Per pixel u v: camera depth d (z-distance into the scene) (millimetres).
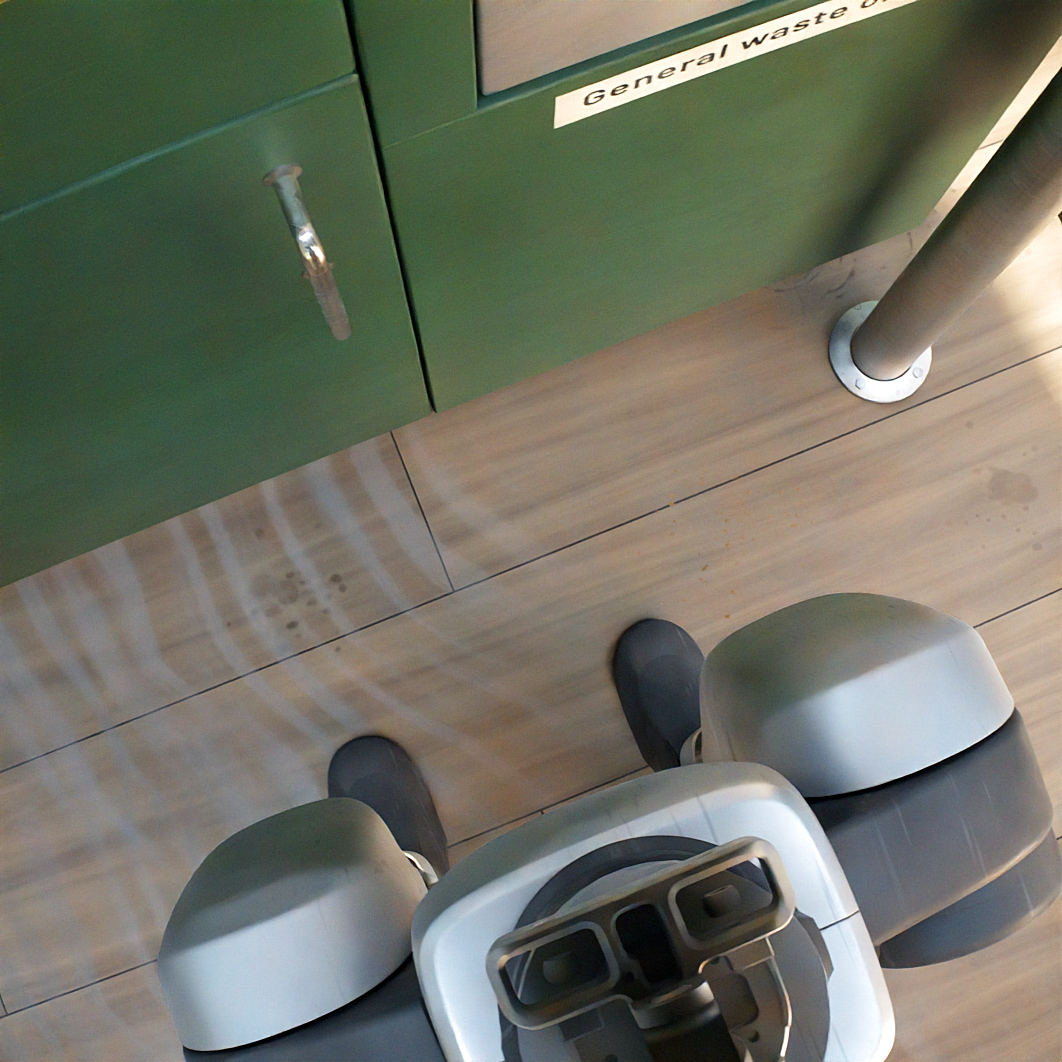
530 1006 414
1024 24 817
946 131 964
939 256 1006
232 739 1232
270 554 1254
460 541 1257
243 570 1252
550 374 1278
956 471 1267
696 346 1282
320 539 1256
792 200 985
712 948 405
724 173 878
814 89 797
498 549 1256
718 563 1255
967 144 1013
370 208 721
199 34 507
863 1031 461
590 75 671
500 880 471
